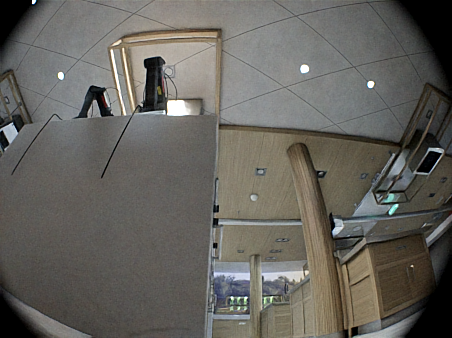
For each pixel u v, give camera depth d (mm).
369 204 4011
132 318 394
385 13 1508
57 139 801
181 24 1981
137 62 2298
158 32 2005
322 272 1782
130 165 703
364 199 3657
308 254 2038
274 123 2882
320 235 2031
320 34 1937
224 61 2300
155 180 664
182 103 2591
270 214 4260
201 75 2437
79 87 2486
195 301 435
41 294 382
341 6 1628
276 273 7307
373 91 2334
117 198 614
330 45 2011
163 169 694
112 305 408
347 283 1596
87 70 2315
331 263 1812
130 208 594
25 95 2451
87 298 408
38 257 453
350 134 2900
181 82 2507
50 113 2761
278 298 6659
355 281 1482
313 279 1823
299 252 5699
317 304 1630
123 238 531
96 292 423
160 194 630
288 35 2008
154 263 492
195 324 398
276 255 5815
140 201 611
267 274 7295
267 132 2860
